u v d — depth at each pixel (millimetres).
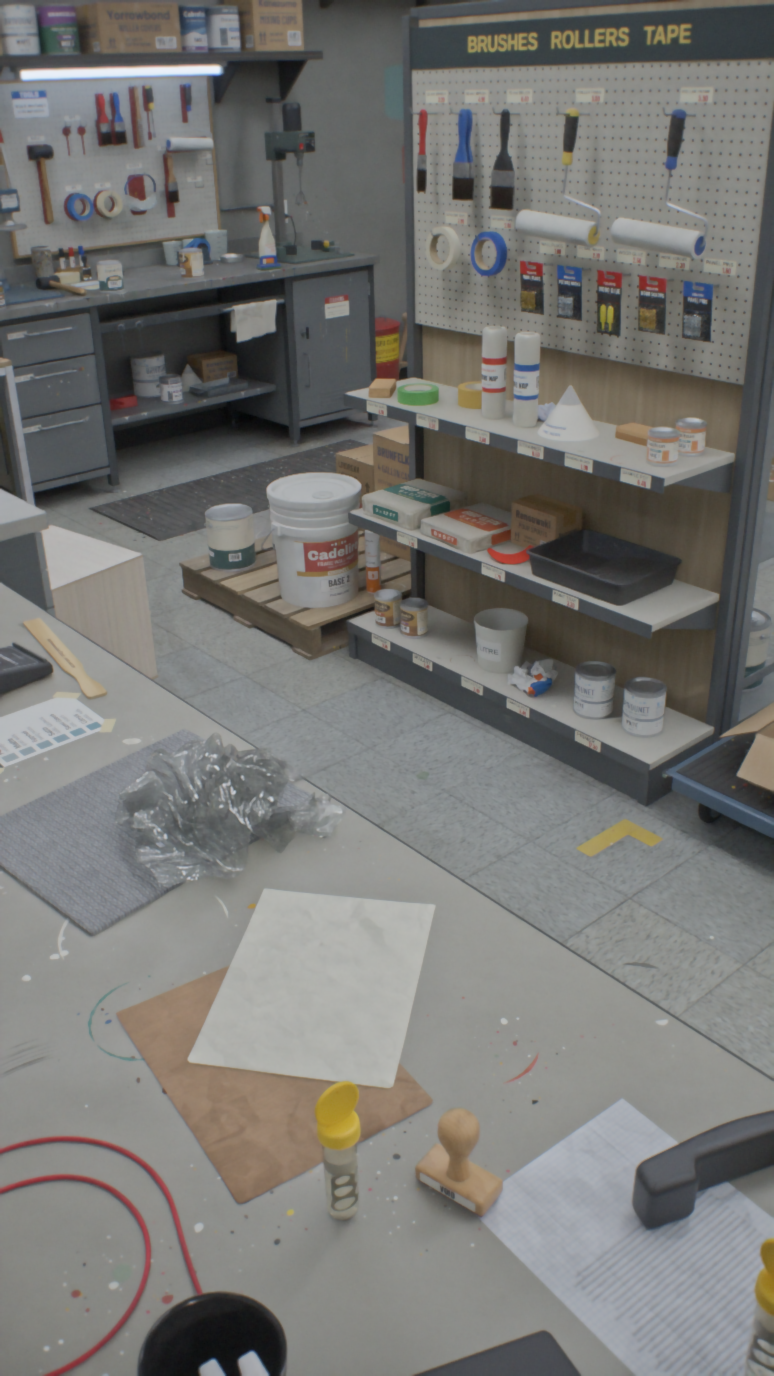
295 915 1178
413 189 3298
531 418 2994
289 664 3760
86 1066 1004
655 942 2516
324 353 5891
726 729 3117
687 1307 790
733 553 2855
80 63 4980
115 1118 952
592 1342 770
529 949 1125
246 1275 822
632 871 2742
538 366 2946
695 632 3071
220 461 5789
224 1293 718
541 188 2955
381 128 6409
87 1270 828
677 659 3147
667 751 2969
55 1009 1067
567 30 2741
